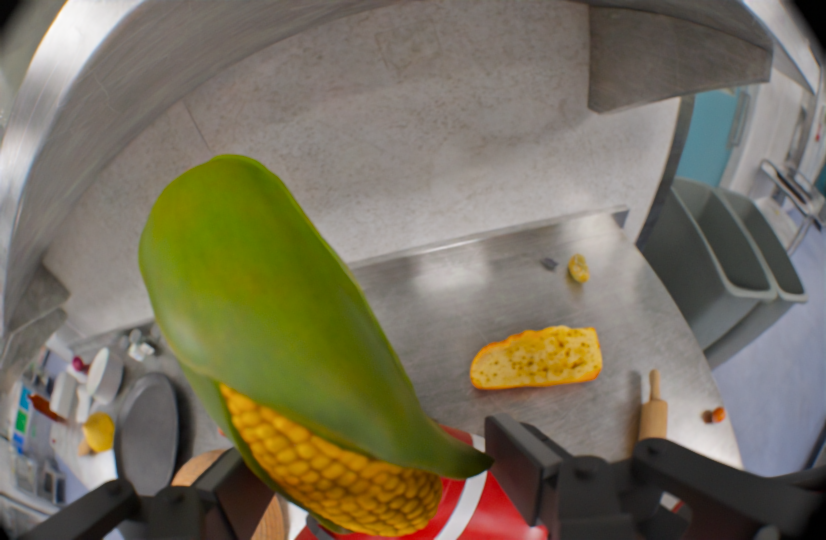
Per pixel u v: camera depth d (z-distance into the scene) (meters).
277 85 0.249
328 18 0.176
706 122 0.591
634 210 0.452
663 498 0.066
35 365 1.591
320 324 0.056
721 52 0.058
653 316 0.337
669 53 0.116
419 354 0.407
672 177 0.379
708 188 0.519
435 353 0.403
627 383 0.291
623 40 0.163
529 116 0.310
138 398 0.435
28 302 0.231
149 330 0.556
